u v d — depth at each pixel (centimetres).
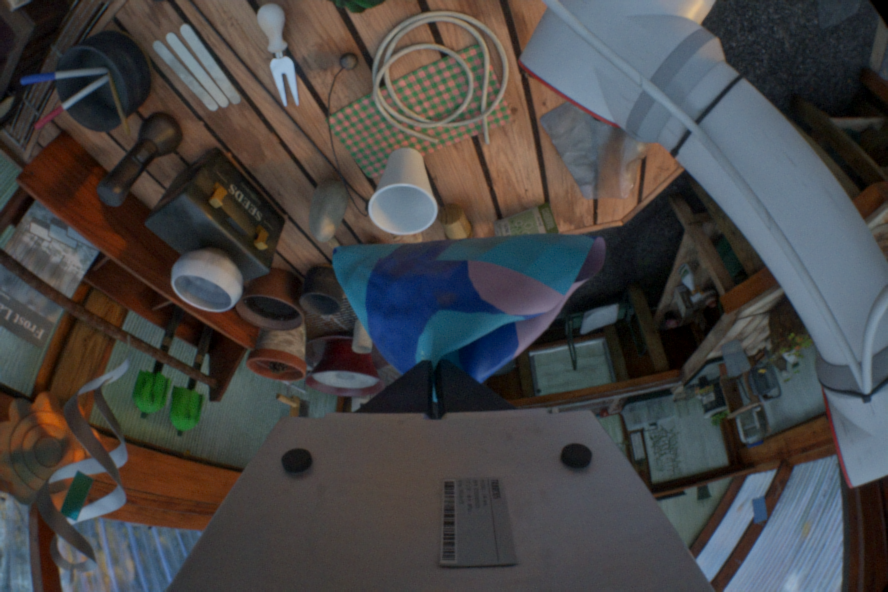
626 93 18.9
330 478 5.6
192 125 44.0
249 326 82.0
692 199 143.4
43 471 34.7
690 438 180.0
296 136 47.9
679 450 179.8
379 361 120.6
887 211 40.6
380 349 19.3
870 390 9.7
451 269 15.7
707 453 169.1
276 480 5.4
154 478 62.2
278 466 5.8
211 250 48.1
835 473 65.8
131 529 55.7
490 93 41.7
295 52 36.4
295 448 6.2
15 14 14.5
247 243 52.1
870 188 45.6
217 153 47.6
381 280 19.0
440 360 15.2
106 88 34.1
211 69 36.4
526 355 258.7
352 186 57.0
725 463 159.2
